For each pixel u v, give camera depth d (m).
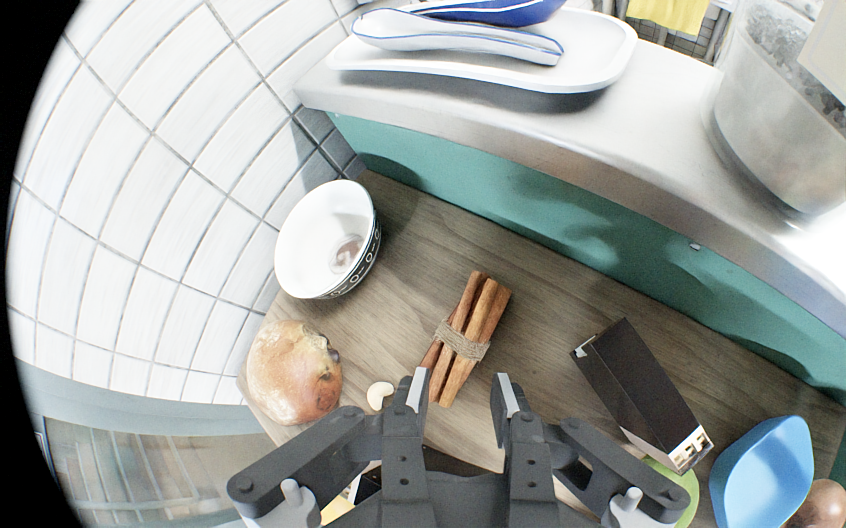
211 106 0.132
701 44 0.806
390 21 0.145
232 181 0.183
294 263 0.235
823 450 0.119
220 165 0.165
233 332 0.234
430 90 0.134
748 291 0.132
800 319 0.113
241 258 0.222
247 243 0.223
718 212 0.090
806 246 0.076
